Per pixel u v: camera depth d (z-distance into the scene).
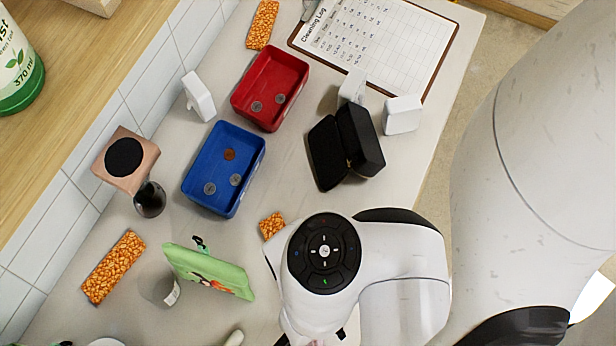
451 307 0.342
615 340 0.525
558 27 0.244
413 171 0.903
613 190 0.221
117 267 0.840
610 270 1.665
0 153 0.425
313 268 0.437
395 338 0.448
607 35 0.207
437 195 1.813
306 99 0.983
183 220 0.887
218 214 0.882
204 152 0.920
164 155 0.946
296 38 1.044
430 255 0.476
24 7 0.497
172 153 0.947
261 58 1.005
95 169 0.758
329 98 0.981
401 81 0.983
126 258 0.846
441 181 1.836
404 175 0.901
